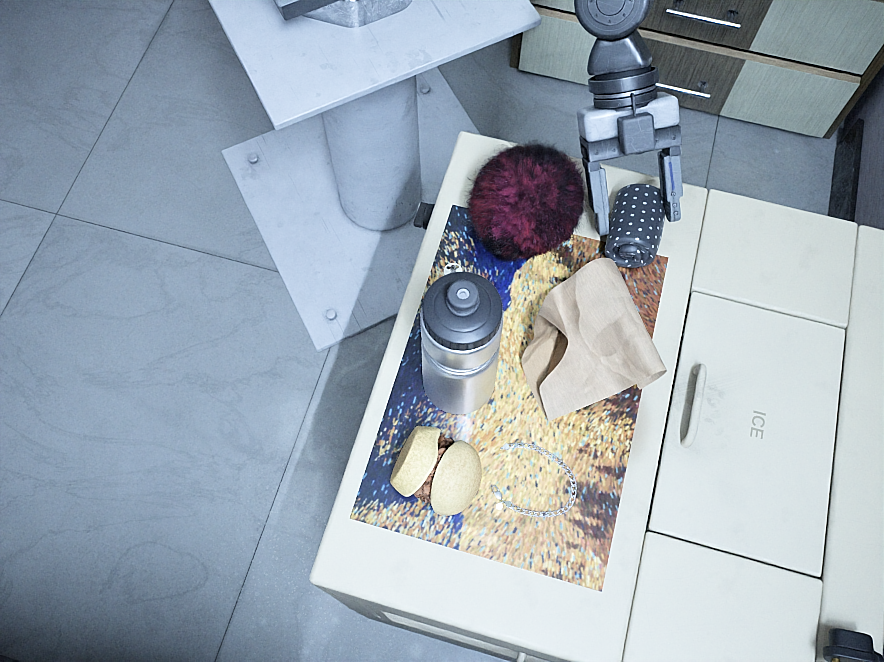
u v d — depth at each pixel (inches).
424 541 30.44
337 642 49.60
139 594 50.64
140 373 56.39
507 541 30.34
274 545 51.85
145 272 59.48
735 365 33.31
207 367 56.59
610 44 30.47
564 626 29.29
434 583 29.85
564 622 29.34
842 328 34.22
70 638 49.62
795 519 30.86
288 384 56.13
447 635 38.93
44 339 57.36
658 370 30.86
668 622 29.36
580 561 30.07
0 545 51.77
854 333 33.86
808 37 56.06
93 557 51.51
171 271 59.53
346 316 57.60
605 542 30.34
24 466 53.79
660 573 30.03
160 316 58.10
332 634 49.78
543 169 31.98
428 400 32.50
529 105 65.58
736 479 31.46
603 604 29.59
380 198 56.24
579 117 32.70
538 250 33.29
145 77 66.51
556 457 31.52
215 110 65.24
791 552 30.38
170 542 51.90
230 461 53.98
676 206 33.57
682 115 65.26
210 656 49.25
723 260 35.19
